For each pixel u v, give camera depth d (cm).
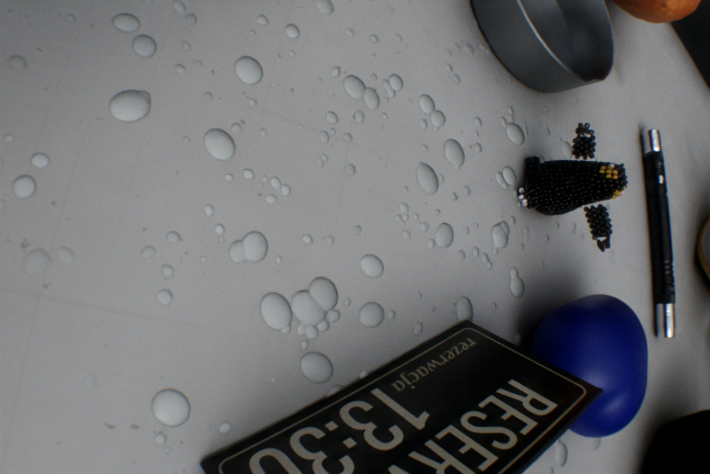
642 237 30.4
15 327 11.6
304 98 17.5
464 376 16.8
